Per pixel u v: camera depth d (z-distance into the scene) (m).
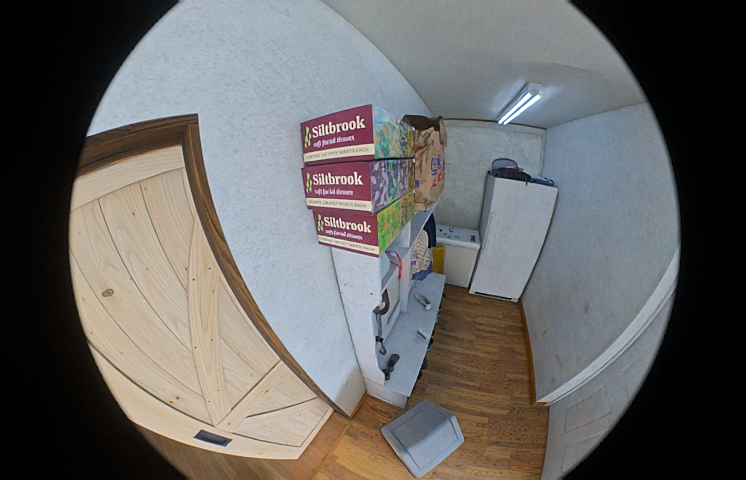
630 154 0.320
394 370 1.112
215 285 0.384
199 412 0.249
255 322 0.403
